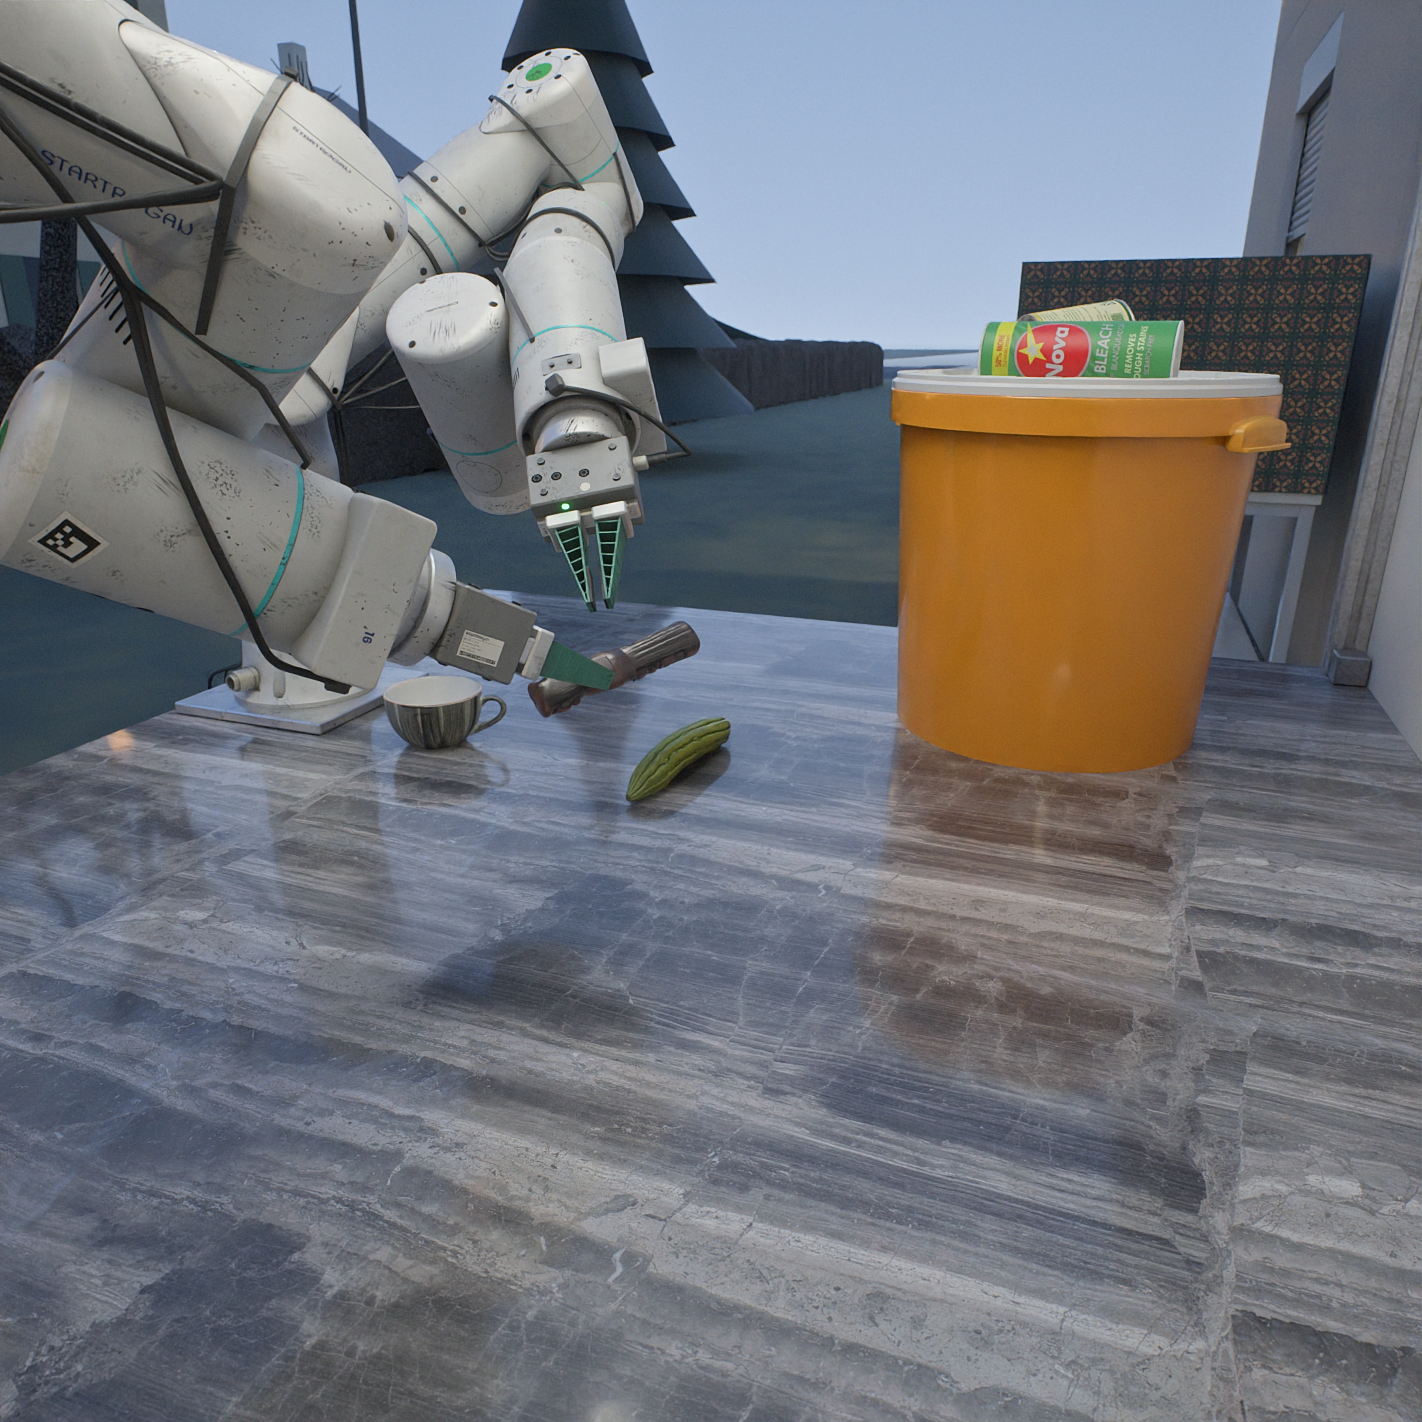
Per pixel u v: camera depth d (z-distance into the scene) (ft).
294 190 1.464
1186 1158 1.777
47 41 1.344
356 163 1.593
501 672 2.036
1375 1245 1.607
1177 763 3.446
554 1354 1.430
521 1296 1.517
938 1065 2.004
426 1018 2.139
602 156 3.631
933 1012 2.162
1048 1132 1.835
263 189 1.443
